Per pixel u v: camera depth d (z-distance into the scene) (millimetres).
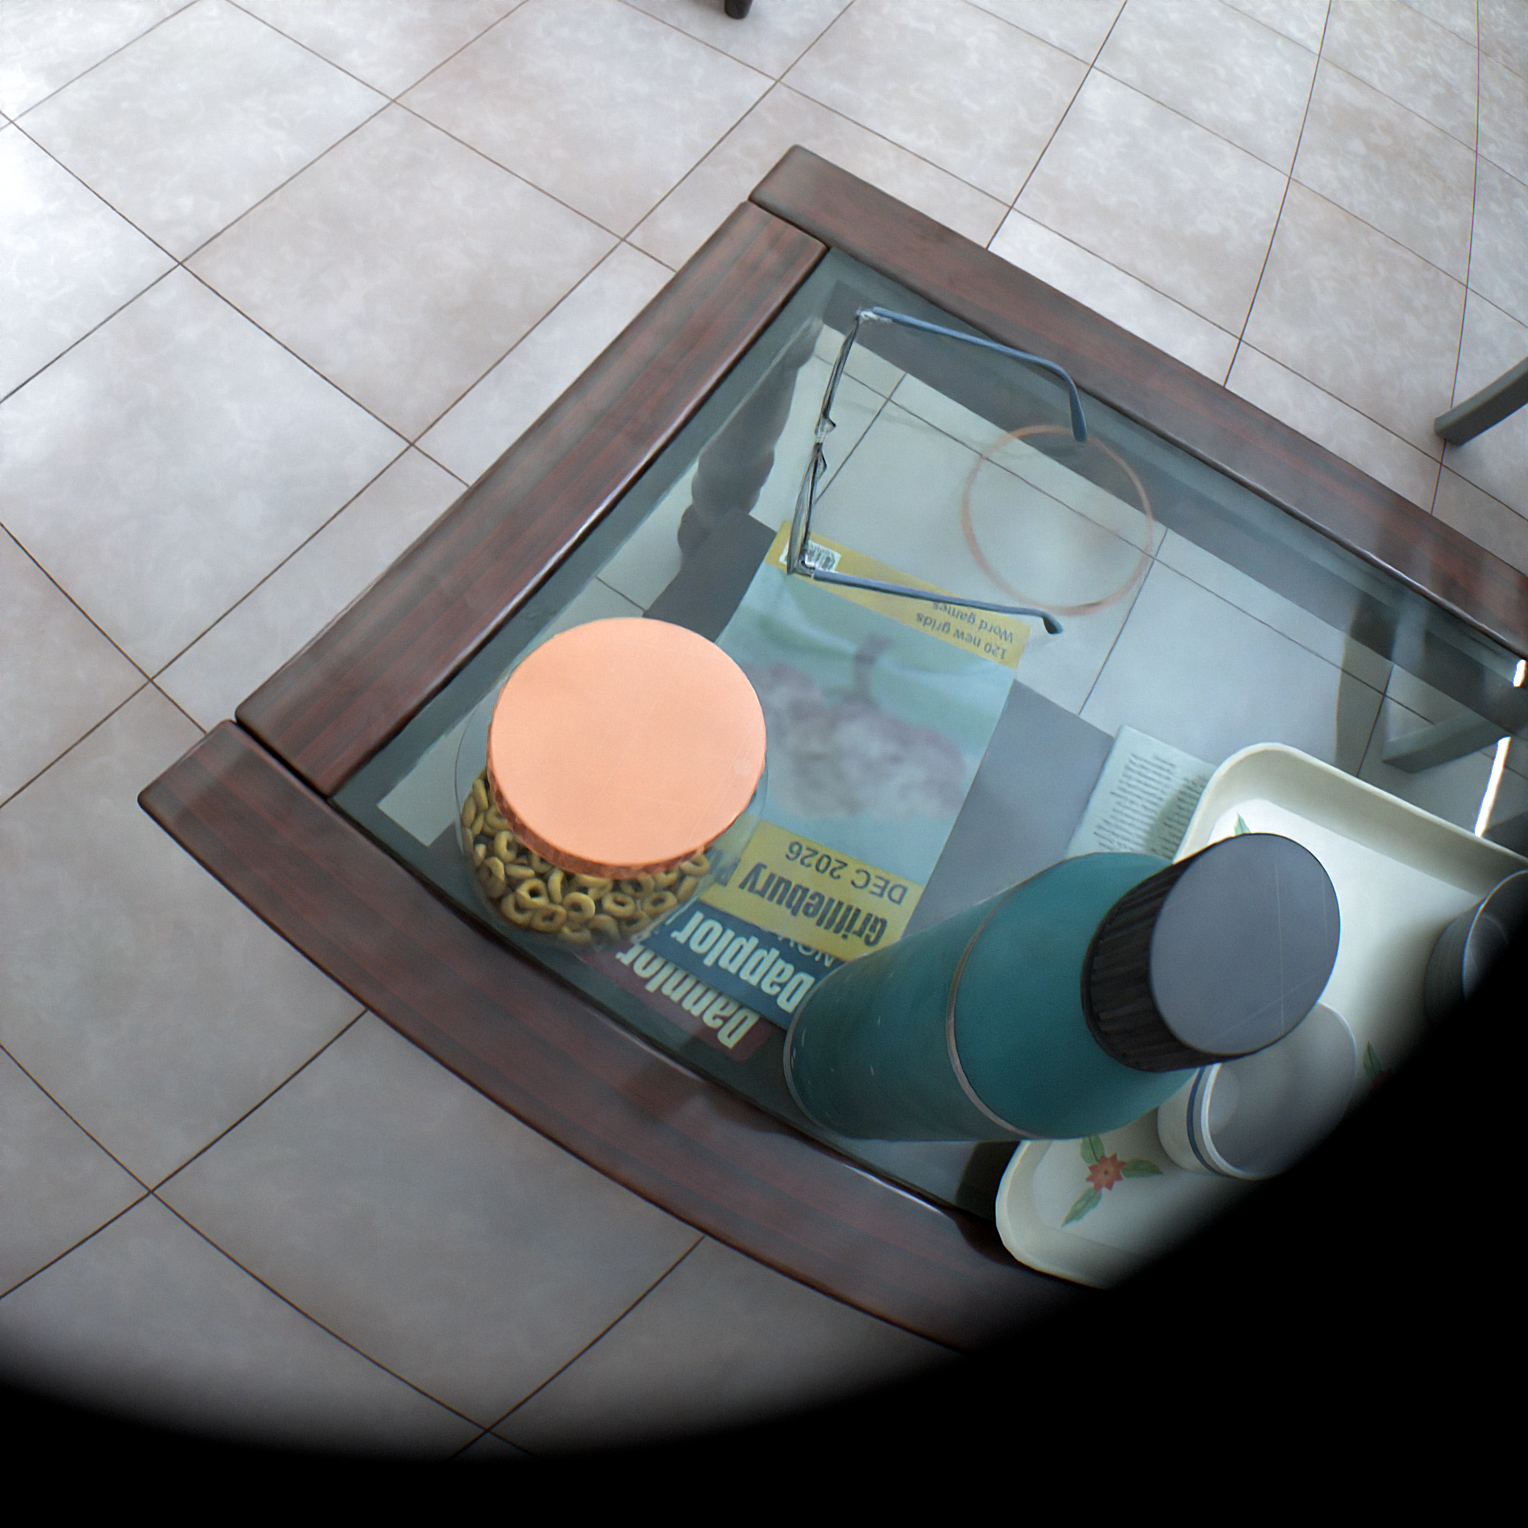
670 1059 328
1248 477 488
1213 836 357
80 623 895
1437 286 1086
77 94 1353
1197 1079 245
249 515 975
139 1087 614
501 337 1109
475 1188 564
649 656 317
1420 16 1466
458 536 497
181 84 1362
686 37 1412
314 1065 637
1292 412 990
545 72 1370
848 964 333
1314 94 1334
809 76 1362
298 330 1116
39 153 1285
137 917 716
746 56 1388
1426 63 1383
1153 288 1120
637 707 306
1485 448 917
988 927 218
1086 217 1195
